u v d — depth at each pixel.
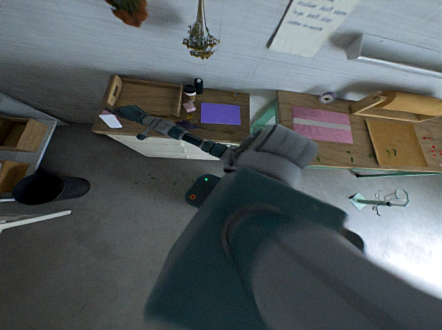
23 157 1.187
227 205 0.157
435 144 1.017
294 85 0.861
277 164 0.198
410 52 0.634
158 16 0.522
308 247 0.065
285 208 0.167
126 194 1.368
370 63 0.617
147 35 0.590
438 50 0.626
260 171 0.195
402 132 0.990
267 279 0.065
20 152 1.193
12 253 1.118
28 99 1.070
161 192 1.428
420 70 0.625
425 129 1.043
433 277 1.702
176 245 0.208
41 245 1.161
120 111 0.556
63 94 0.999
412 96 0.803
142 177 1.434
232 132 0.804
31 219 0.962
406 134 0.991
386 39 0.581
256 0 0.471
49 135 1.268
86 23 0.550
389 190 1.939
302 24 0.534
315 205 0.175
